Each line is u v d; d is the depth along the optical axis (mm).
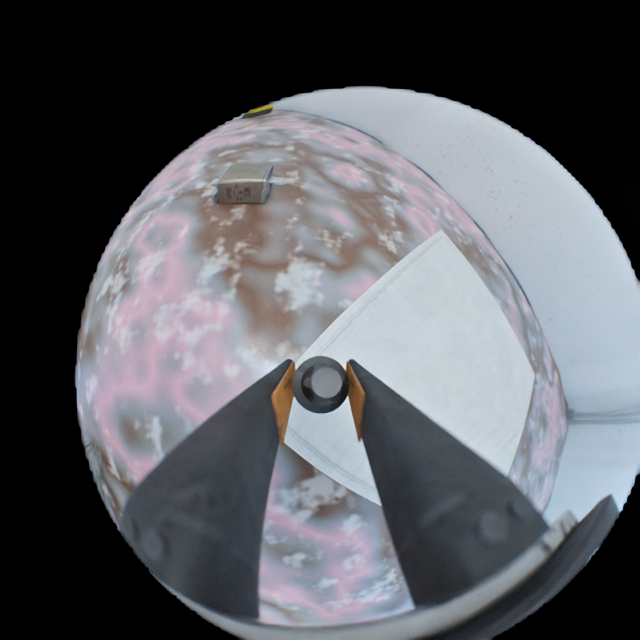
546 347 371
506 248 295
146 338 88
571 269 222
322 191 159
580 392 378
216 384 110
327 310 149
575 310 266
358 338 156
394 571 146
